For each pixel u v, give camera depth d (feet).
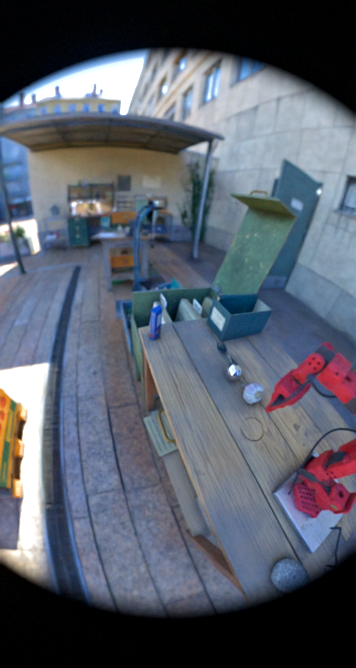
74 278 8.438
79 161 9.457
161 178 12.539
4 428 2.109
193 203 14.867
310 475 0.712
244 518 0.712
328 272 7.205
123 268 7.373
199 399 1.385
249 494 0.830
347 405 0.519
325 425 1.193
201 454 1.046
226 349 1.851
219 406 1.346
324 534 0.503
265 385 1.534
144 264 7.298
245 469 0.964
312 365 0.657
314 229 7.254
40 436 2.828
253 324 1.953
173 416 1.253
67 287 7.625
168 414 1.263
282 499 0.744
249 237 2.397
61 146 8.032
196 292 3.160
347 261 6.066
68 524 1.745
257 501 0.790
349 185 4.746
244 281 2.529
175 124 5.686
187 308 2.864
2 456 1.800
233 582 0.534
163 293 2.941
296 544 0.526
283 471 0.931
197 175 13.040
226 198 13.227
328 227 6.464
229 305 1.992
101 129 6.632
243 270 2.541
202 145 13.613
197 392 1.435
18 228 10.178
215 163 12.574
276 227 1.959
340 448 0.650
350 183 4.562
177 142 9.134
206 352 1.806
